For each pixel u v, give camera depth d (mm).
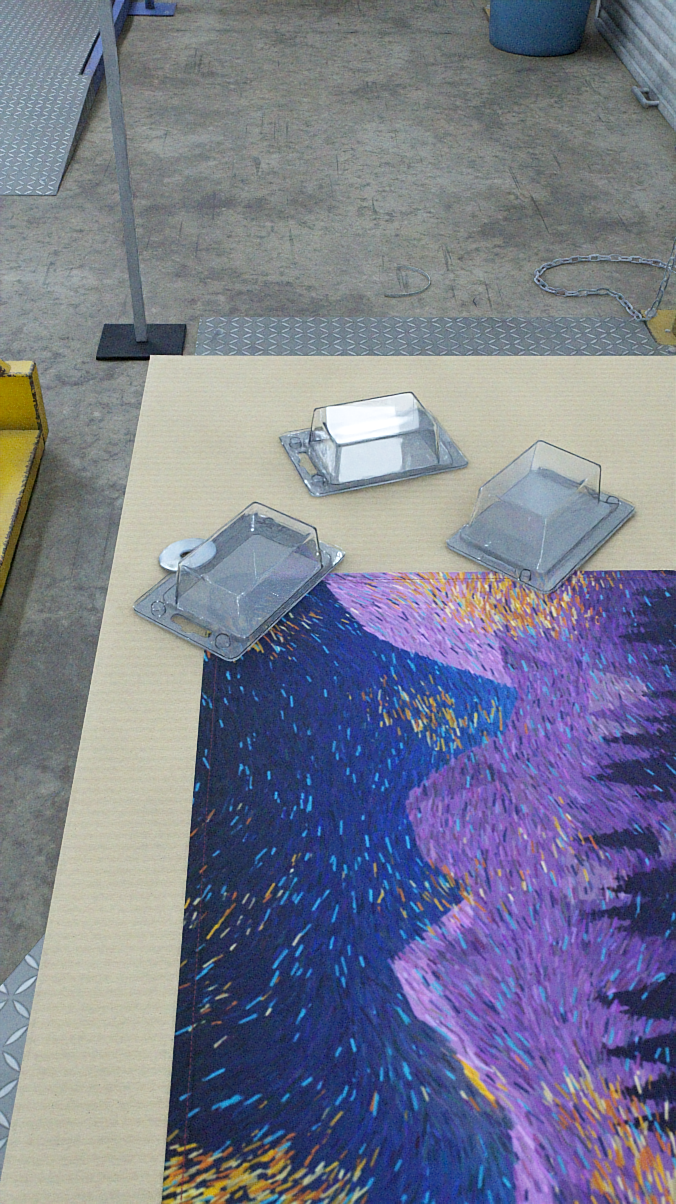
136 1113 484
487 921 559
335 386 949
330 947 546
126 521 800
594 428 907
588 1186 465
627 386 959
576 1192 463
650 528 808
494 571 765
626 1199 461
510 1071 501
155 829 598
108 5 2094
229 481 841
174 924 555
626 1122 485
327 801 613
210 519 805
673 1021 521
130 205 2356
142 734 648
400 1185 463
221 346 2566
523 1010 523
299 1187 462
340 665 694
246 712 662
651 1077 500
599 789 624
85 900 564
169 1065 501
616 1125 484
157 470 849
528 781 627
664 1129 483
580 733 655
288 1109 486
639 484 849
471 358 990
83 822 600
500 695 677
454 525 806
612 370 979
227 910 560
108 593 741
